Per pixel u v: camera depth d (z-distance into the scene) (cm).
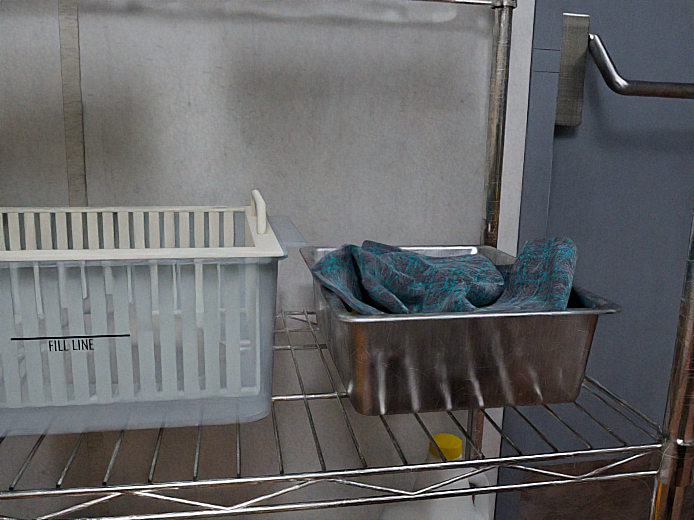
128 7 79.7
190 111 83.8
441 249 83.3
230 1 81.7
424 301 72.4
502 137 87.3
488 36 88.8
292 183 88.2
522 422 102.7
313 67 85.4
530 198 94.7
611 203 110.9
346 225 90.9
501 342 54.7
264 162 86.9
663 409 122.4
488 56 89.4
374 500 47.7
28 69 79.0
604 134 107.8
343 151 88.6
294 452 97.0
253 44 83.4
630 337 117.5
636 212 112.1
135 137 83.2
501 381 55.9
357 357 53.2
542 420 117.8
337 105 87.1
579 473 121.8
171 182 85.3
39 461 90.1
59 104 80.6
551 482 50.4
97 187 83.7
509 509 106.0
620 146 108.9
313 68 85.4
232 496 96.7
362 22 85.3
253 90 84.6
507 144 92.7
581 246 111.6
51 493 43.0
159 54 81.5
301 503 46.9
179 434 93.1
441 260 80.3
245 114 85.1
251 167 86.8
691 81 108.7
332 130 87.7
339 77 86.3
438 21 87.1
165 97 82.8
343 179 89.4
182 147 84.6
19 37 78.1
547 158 93.8
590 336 56.3
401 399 54.6
